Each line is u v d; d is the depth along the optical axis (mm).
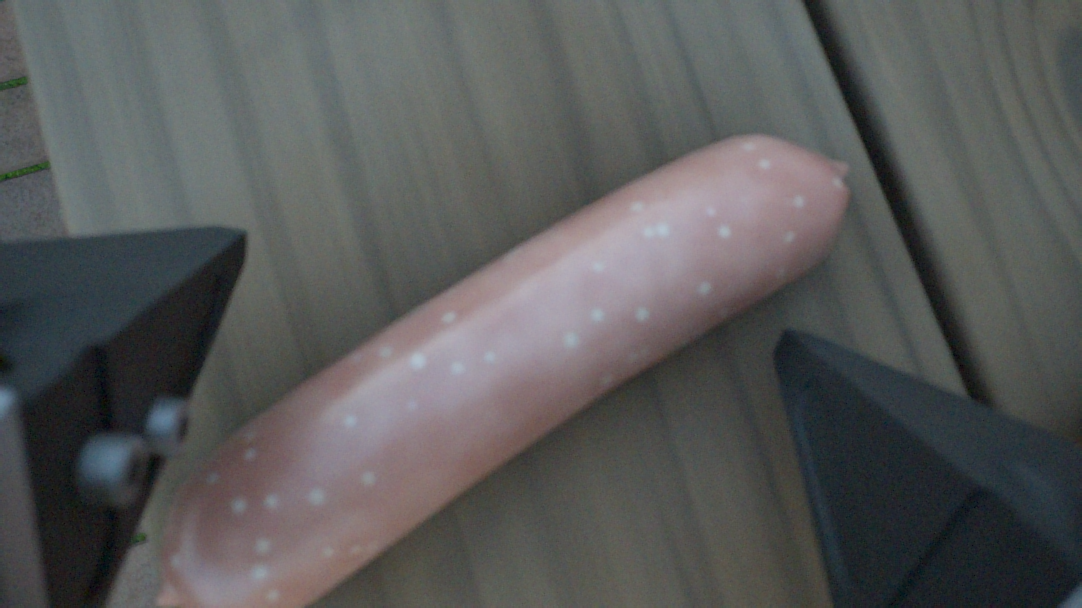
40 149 1030
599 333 112
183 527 104
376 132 142
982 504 81
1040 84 151
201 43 142
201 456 130
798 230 118
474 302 113
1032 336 143
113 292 84
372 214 139
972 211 146
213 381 133
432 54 145
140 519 92
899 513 93
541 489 133
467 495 132
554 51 146
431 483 110
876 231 144
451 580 129
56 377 63
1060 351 142
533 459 134
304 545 104
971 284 144
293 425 108
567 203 142
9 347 73
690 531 133
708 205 117
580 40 147
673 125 145
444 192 141
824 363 115
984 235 145
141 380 83
